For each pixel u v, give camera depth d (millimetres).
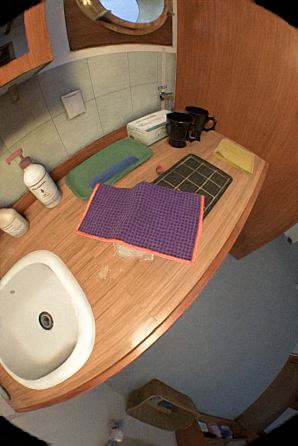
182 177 420
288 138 330
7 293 283
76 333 328
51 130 319
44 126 293
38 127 281
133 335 239
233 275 1058
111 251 325
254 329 808
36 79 175
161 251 319
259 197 624
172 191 382
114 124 473
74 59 198
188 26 198
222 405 440
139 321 253
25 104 205
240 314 896
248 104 365
